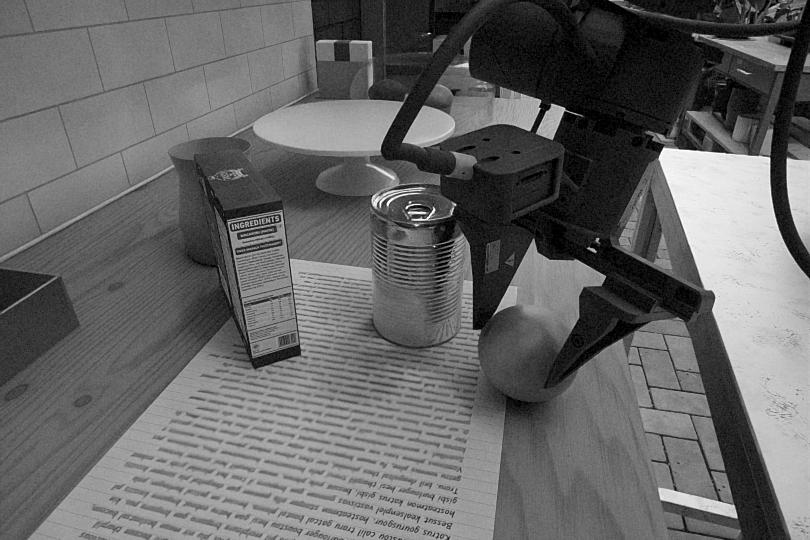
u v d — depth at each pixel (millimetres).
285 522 278
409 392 365
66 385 372
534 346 321
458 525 277
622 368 389
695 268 510
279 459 315
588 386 372
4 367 370
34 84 546
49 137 572
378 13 1586
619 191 272
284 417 345
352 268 518
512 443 327
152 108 728
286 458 315
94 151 636
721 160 801
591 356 308
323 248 557
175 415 346
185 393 364
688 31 309
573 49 257
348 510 285
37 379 377
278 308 372
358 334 424
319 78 1195
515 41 265
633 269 277
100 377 379
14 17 516
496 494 294
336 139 619
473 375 381
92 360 396
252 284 353
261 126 671
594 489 297
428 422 341
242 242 336
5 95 517
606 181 270
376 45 1633
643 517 282
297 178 746
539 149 237
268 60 1042
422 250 364
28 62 537
